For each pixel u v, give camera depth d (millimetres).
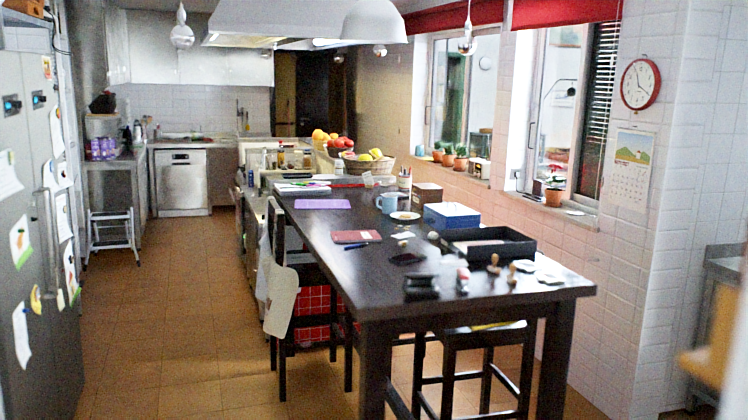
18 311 2053
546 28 3838
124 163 5562
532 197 3853
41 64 2557
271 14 3843
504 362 3760
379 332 1876
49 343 2465
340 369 3613
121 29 6586
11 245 2011
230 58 7158
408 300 1860
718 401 3030
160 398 3240
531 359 2555
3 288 1911
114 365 3586
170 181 7005
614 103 3024
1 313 1880
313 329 3860
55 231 2458
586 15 3155
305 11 3917
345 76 7194
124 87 7169
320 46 5856
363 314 1793
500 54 4094
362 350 1918
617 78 2997
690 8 2553
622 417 3075
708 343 3073
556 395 2172
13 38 4392
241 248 5228
